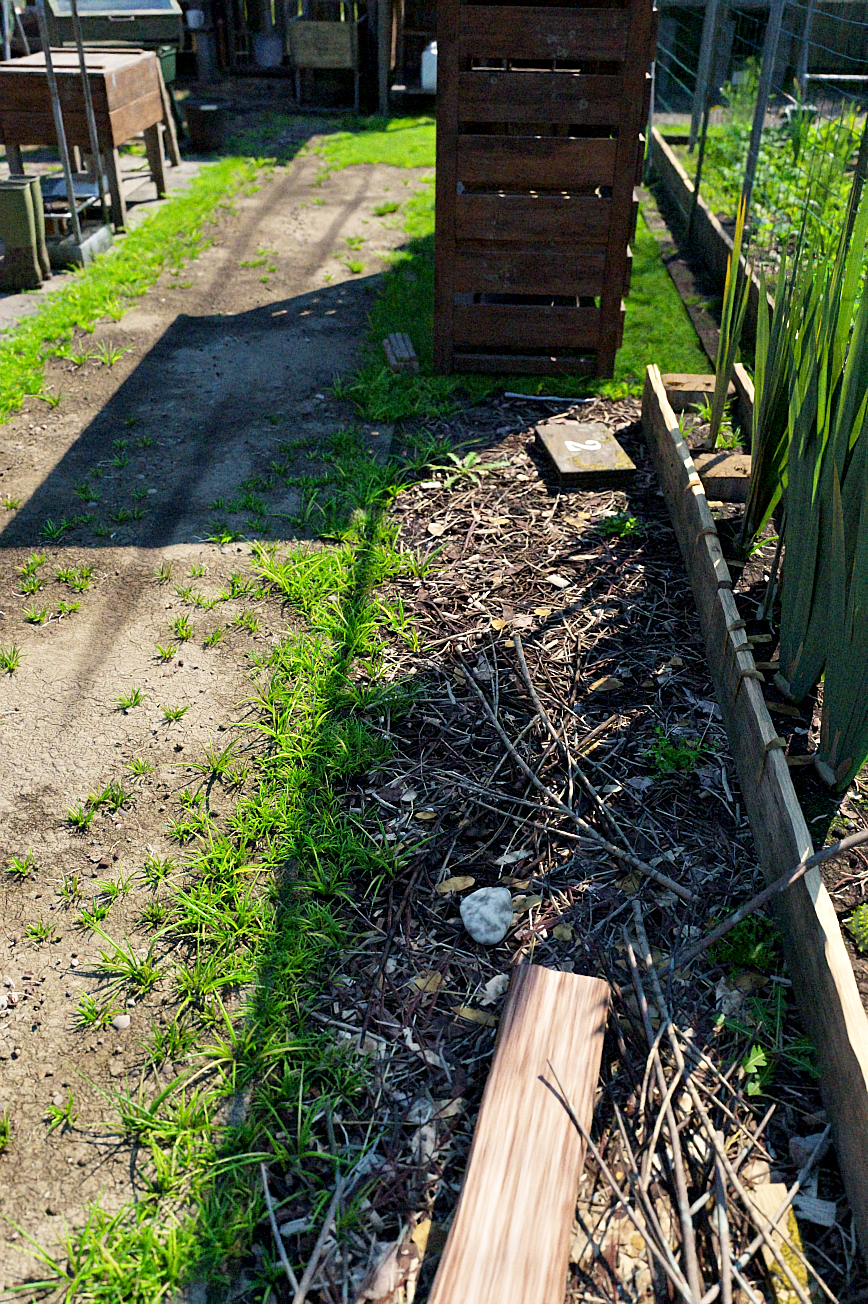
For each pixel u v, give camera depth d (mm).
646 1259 1170
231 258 4545
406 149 6591
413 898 1600
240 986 1468
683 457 2520
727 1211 1215
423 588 2336
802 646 1799
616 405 3211
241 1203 1220
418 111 7988
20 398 3151
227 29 9619
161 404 3188
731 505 2486
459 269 3176
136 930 1551
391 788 1794
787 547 1811
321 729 1917
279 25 9582
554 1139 1192
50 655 2106
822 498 1696
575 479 2734
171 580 2350
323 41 7557
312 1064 1352
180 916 1570
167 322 3818
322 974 1489
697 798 1798
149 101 5060
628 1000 1449
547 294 3204
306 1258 1174
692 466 2484
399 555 2382
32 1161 1255
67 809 1756
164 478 2771
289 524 2573
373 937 1533
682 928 1486
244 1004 1415
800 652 1807
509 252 3143
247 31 9433
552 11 2796
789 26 8641
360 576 2353
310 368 3455
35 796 1784
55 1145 1273
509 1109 1219
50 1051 1381
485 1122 1209
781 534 1977
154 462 2852
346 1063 1362
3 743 1890
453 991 1472
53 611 2239
